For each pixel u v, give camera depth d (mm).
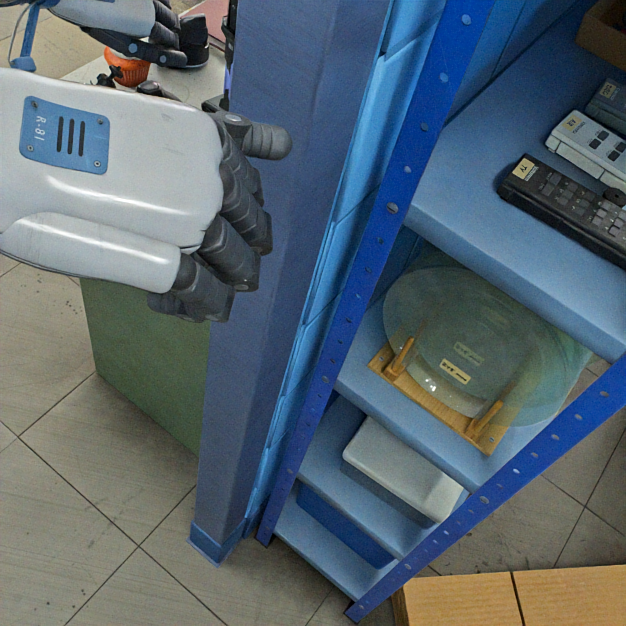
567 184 656
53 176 322
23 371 1759
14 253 326
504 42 805
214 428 1041
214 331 832
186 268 353
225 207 386
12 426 1676
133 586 1523
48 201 322
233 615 1524
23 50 862
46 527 1561
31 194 316
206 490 1272
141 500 1629
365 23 483
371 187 711
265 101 526
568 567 1713
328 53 465
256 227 417
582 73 808
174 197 347
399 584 1250
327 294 842
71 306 1888
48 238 323
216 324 817
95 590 1506
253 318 752
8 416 1688
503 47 816
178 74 1157
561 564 1714
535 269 623
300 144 532
